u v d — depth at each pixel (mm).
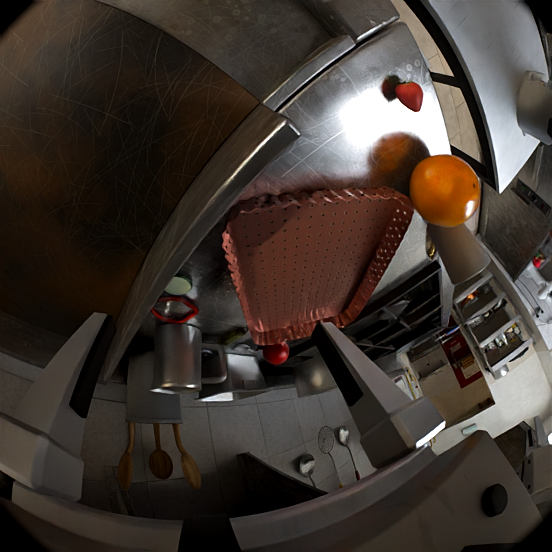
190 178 154
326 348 66
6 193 81
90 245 168
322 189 191
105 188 133
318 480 555
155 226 178
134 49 64
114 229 165
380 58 96
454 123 891
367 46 89
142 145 120
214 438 460
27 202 102
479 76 138
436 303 613
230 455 451
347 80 112
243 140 103
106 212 149
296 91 123
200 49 93
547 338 1007
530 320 1308
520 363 1401
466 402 3024
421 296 762
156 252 161
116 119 97
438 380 3764
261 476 393
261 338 398
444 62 562
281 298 326
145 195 152
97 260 185
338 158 168
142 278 178
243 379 443
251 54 105
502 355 1657
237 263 244
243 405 606
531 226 885
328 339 67
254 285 284
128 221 165
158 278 130
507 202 1081
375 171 184
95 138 100
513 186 893
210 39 88
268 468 393
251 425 571
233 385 412
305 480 527
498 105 172
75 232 150
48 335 253
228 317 340
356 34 81
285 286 303
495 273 1924
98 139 101
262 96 131
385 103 129
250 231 211
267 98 119
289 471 523
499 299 1681
